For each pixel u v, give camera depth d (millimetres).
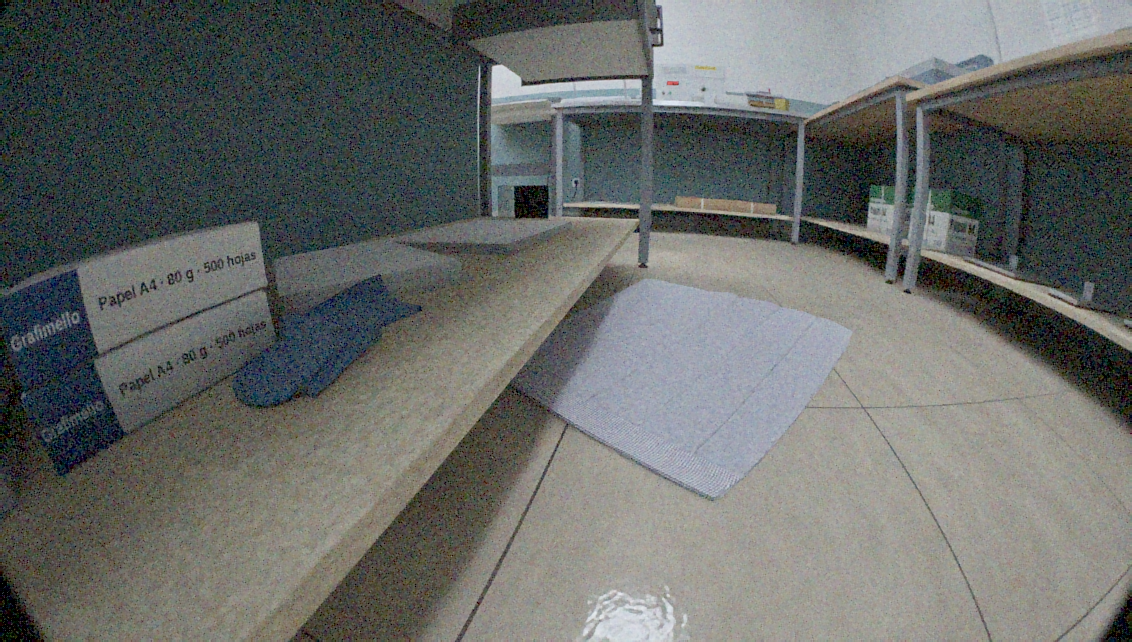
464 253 611
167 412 119
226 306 173
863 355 570
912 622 104
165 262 124
